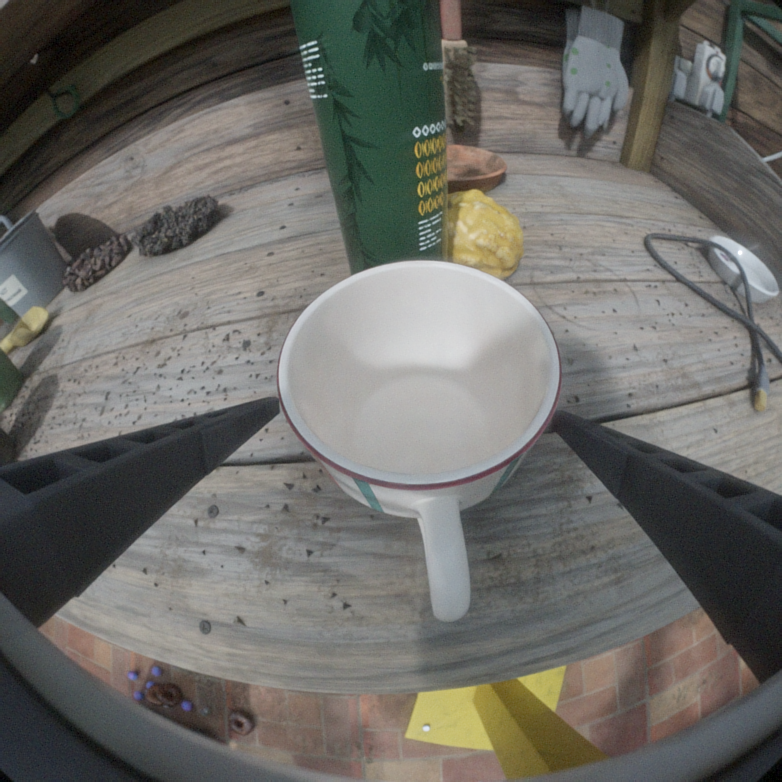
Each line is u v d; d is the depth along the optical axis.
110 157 0.349
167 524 0.156
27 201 0.362
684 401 0.165
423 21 0.074
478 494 0.099
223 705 0.647
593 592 0.114
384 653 0.114
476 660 0.107
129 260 0.382
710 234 0.277
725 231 0.279
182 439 0.063
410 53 0.083
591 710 0.533
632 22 0.206
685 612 0.094
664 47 0.207
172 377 0.223
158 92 0.309
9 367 0.241
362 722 0.623
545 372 0.104
